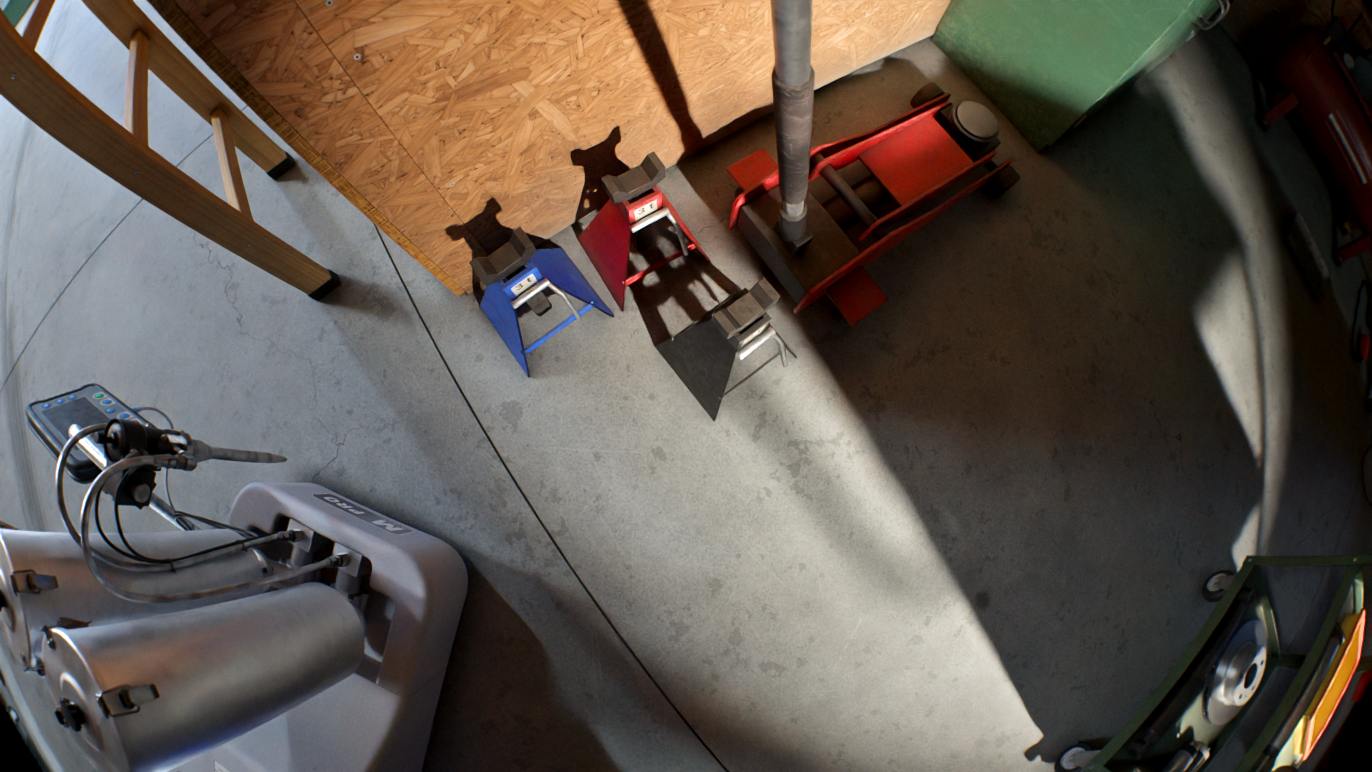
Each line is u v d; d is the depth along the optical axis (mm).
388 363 991
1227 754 735
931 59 1189
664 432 969
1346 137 828
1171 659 840
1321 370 1014
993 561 914
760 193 951
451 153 666
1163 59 1161
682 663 872
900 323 1023
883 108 1144
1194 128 1197
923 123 1008
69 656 199
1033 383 997
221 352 990
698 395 970
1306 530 893
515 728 834
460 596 840
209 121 829
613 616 891
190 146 1127
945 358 1008
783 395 988
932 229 1073
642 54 718
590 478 948
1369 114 656
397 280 1032
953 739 827
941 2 1047
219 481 923
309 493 820
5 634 183
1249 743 729
